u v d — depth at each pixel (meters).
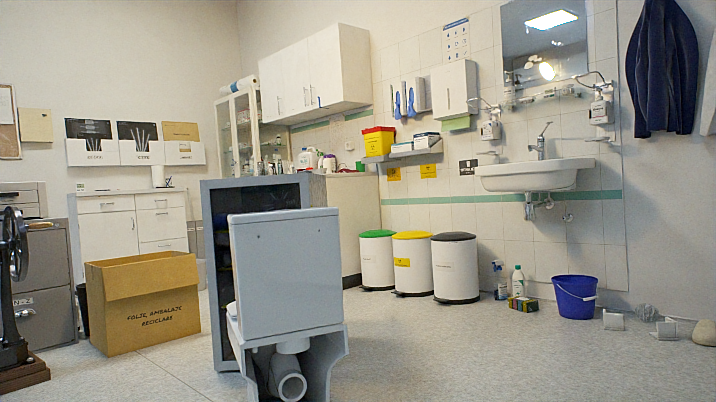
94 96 4.266
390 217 3.716
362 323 2.610
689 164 2.246
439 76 3.108
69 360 2.356
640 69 2.257
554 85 2.676
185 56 4.846
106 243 4.007
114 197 4.056
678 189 2.285
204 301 3.456
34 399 1.911
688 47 2.170
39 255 2.524
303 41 3.859
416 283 3.126
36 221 2.518
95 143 4.239
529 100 2.708
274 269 1.308
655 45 2.204
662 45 2.204
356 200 3.616
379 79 3.691
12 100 3.855
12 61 3.873
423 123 3.396
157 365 2.181
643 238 2.409
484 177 2.599
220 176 4.951
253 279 1.287
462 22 3.090
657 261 2.372
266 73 4.311
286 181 1.950
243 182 1.968
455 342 2.203
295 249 1.328
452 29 3.151
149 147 4.507
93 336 2.559
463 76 2.971
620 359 1.894
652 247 2.383
